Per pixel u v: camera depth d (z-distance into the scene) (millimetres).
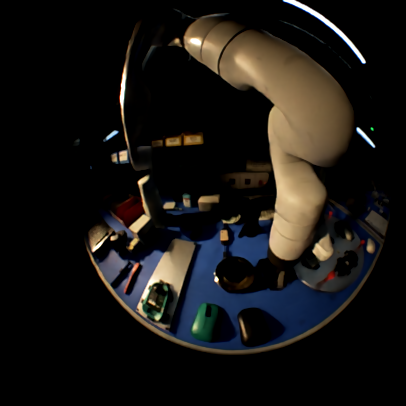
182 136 430
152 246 216
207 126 3761
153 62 509
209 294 122
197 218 428
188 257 220
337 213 340
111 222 190
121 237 142
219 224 401
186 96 497
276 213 108
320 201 66
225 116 3659
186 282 141
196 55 52
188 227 314
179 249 240
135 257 136
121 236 145
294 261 94
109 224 170
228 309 85
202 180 579
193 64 233
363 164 330
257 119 3687
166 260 183
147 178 284
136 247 161
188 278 155
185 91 395
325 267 111
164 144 432
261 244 293
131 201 349
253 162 612
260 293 124
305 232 76
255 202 582
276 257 110
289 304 70
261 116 3653
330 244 72
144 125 171
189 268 188
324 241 83
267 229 364
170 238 282
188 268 184
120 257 91
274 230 115
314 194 71
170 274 144
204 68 245
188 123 12003
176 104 5715
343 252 112
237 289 103
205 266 206
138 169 258
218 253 259
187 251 241
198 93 489
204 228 370
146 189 280
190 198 491
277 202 106
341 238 167
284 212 90
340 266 78
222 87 397
